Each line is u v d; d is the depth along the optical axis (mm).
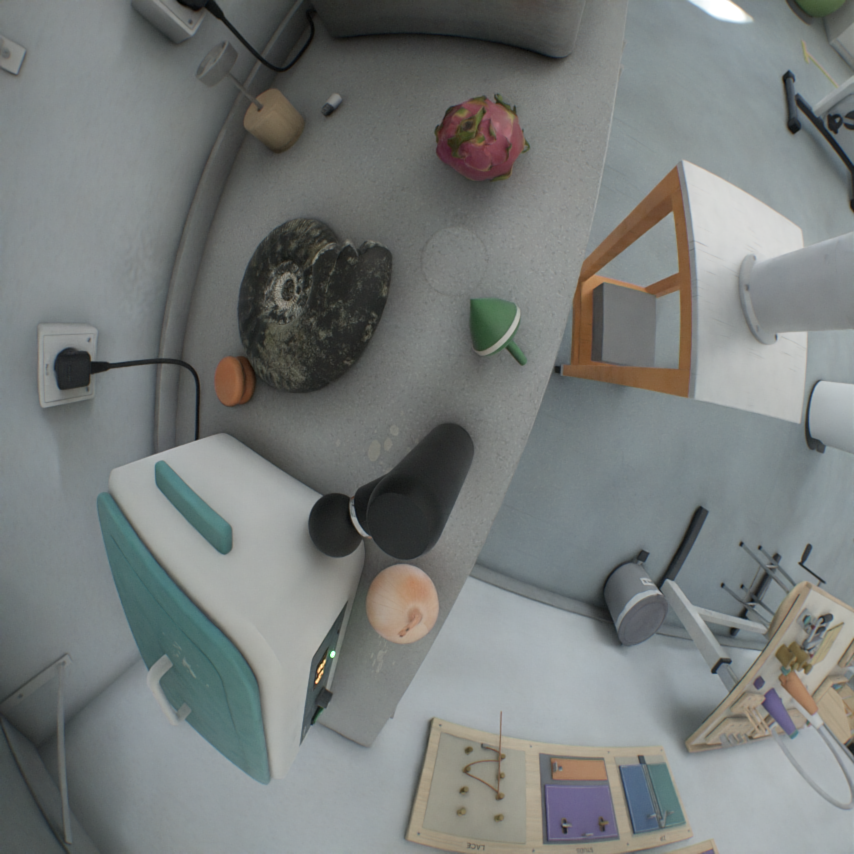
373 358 294
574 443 1099
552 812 320
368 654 364
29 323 106
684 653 906
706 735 397
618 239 478
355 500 213
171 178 223
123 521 150
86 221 137
